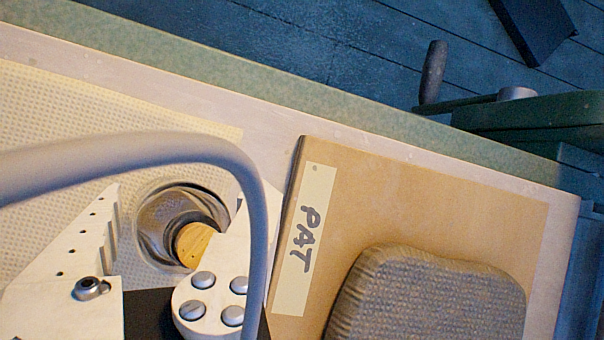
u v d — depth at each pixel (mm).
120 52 252
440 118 1328
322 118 276
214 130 249
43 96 219
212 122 250
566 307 367
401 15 1265
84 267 127
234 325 103
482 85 1377
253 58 1121
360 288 254
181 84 245
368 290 253
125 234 236
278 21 1140
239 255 123
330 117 299
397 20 1261
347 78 1215
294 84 289
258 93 281
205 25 1076
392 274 258
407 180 285
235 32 1102
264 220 58
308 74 1175
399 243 285
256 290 67
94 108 227
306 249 262
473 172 318
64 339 99
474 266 283
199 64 267
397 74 1269
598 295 368
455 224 300
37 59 220
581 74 1524
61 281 113
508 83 1413
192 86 247
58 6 240
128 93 236
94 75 230
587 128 355
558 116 376
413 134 322
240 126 258
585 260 367
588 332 366
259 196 53
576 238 370
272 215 159
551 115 383
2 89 213
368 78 1237
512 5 1349
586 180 387
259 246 62
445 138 332
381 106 312
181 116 242
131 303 114
